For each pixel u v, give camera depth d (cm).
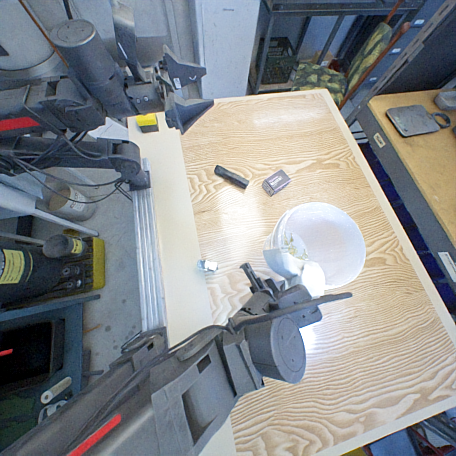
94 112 27.4
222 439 38.3
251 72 183.1
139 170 44.2
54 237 105.3
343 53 205.1
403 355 46.1
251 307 24.7
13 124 27.7
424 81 82.1
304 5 118.8
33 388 93.3
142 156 59.2
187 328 44.4
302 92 75.1
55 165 36.3
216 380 15.7
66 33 20.8
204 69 31.1
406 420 41.9
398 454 104.2
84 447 11.4
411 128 70.8
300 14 125.3
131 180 47.4
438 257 63.4
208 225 53.2
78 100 26.2
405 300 50.7
